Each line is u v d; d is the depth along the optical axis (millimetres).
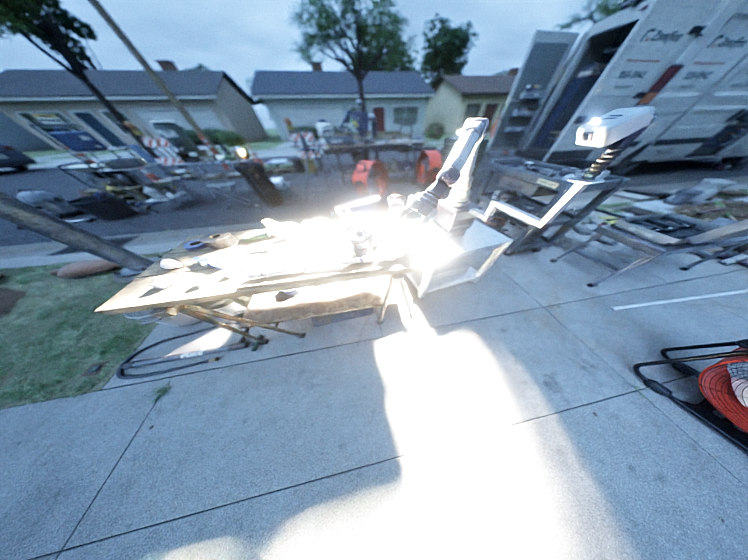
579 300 1280
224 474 670
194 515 601
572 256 1663
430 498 617
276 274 534
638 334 1060
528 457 686
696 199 2532
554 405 808
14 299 1403
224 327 751
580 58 3056
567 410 795
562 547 541
